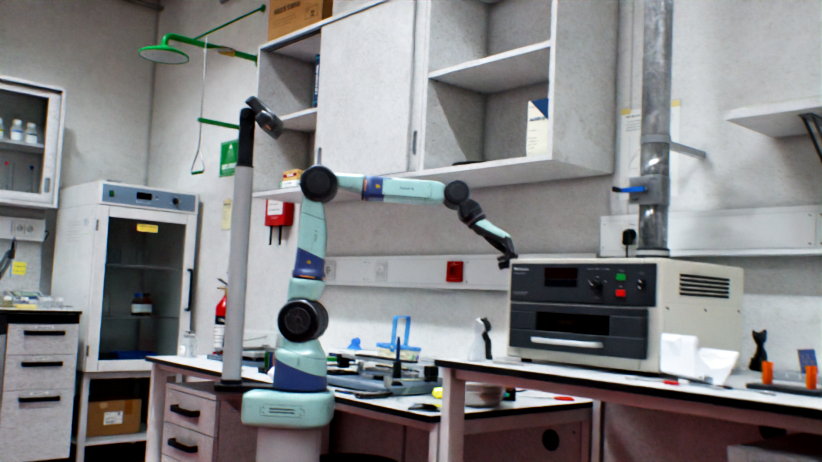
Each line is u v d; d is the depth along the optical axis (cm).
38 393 416.0
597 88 256.3
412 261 322.6
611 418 246.4
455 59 295.4
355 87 318.9
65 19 514.4
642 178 217.5
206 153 484.1
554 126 241.0
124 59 539.7
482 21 305.8
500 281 285.8
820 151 202.8
